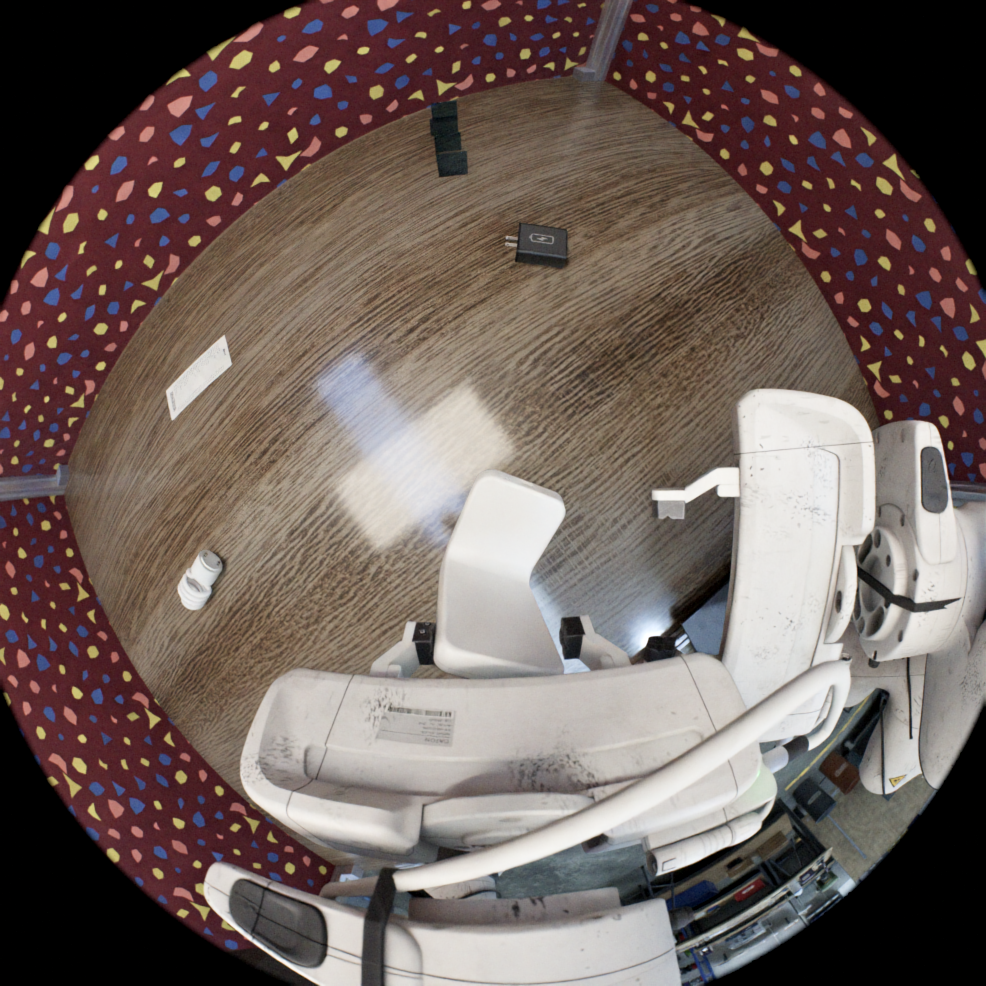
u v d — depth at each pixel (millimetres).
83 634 338
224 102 138
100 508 422
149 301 379
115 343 368
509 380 439
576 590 459
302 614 450
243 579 443
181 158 180
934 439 67
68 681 229
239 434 430
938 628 58
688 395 448
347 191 408
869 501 96
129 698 379
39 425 255
